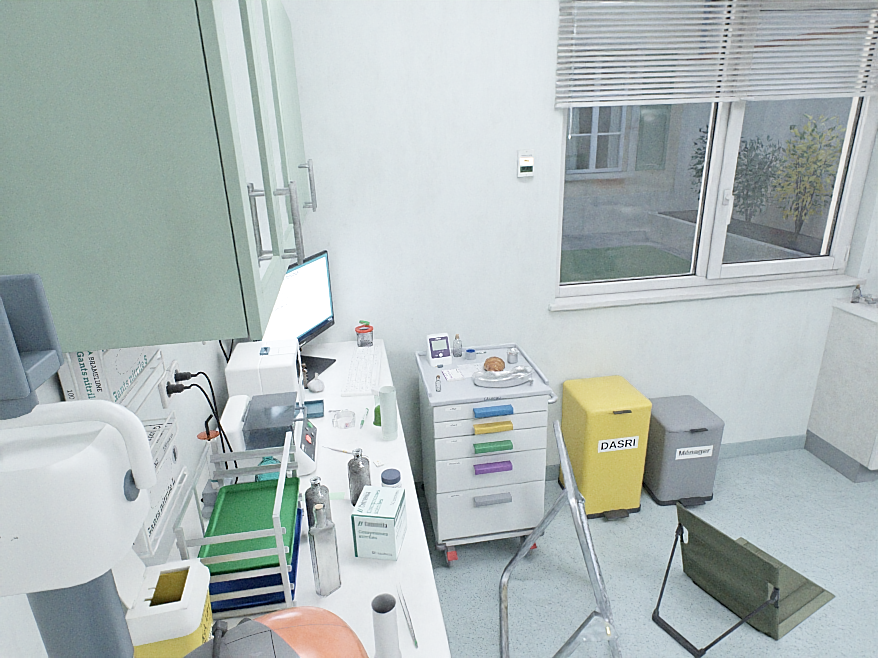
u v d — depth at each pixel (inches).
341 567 48.78
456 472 86.88
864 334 107.51
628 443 100.49
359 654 22.75
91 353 33.91
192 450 60.45
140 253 30.20
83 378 34.34
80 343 31.27
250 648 21.36
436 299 99.62
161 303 31.25
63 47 26.60
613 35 88.24
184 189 29.49
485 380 84.76
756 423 120.68
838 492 110.14
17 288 17.80
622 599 87.42
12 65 26.52
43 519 16.90
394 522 47.89
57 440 18.20
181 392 58.41
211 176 29.49
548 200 96.88
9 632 28.37
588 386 104.31
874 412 106.88
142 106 27.92
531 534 88.19
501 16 86.05
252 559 44.32
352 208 92.01
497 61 88.09
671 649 79.08
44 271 29.74
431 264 97.33
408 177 91.80
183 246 30.43
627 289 108.34
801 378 118.57
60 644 19.87
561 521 104.63
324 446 67.22
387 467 62.68
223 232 30.52
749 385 117.01
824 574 90.97
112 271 30.28
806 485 112.46
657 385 113.33
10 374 16.41
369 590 46.28
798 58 94.67
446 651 40.81
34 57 26.56
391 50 85.16
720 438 104.06
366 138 88.76
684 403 109.15
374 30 83.90
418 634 42.17
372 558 49.58
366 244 94.35
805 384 119.27
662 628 82.13
